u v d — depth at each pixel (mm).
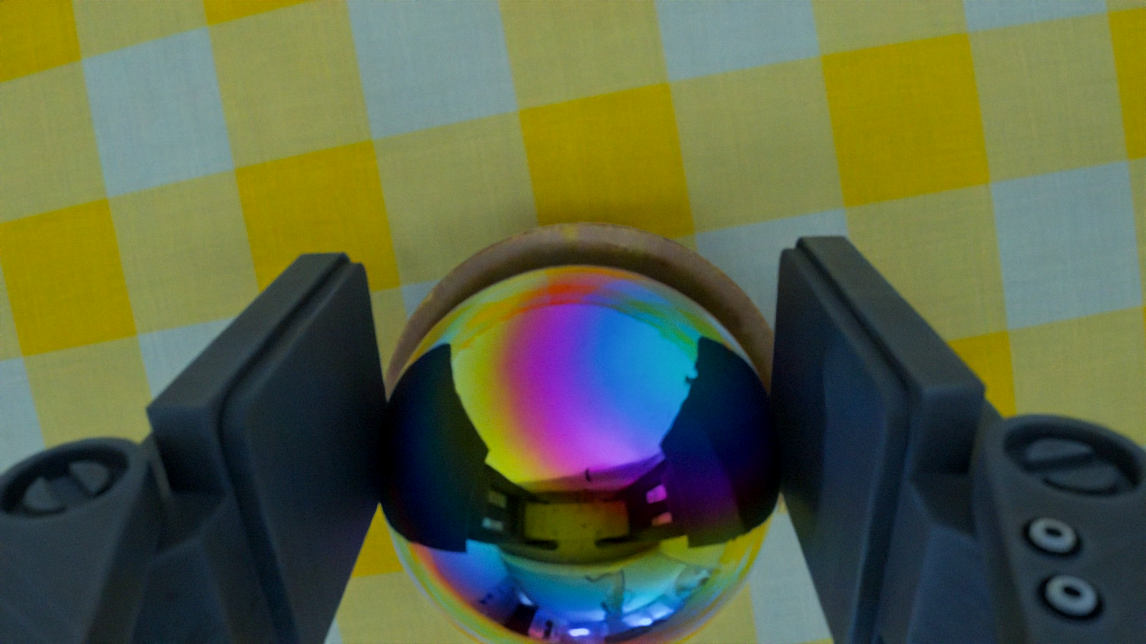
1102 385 133
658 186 133
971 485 58
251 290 139
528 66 132
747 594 140
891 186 131
